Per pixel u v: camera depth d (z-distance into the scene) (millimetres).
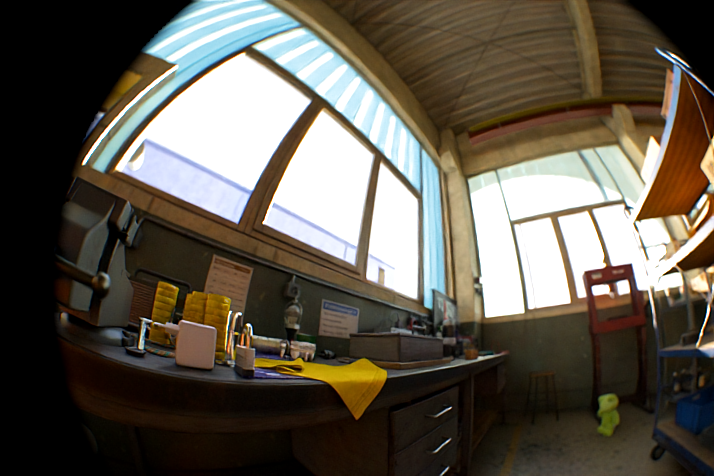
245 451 561
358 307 1380
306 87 1118
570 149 2697
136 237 286
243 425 201
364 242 1623
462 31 1755
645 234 1783
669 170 404
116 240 70
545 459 1036
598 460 747
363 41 1854
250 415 184
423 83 3001
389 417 486
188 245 530
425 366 709
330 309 1175
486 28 1573
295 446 664
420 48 2207
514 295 2897
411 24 1688
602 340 1935
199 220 570
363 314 1410
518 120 2841
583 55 1325
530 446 1311
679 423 337
